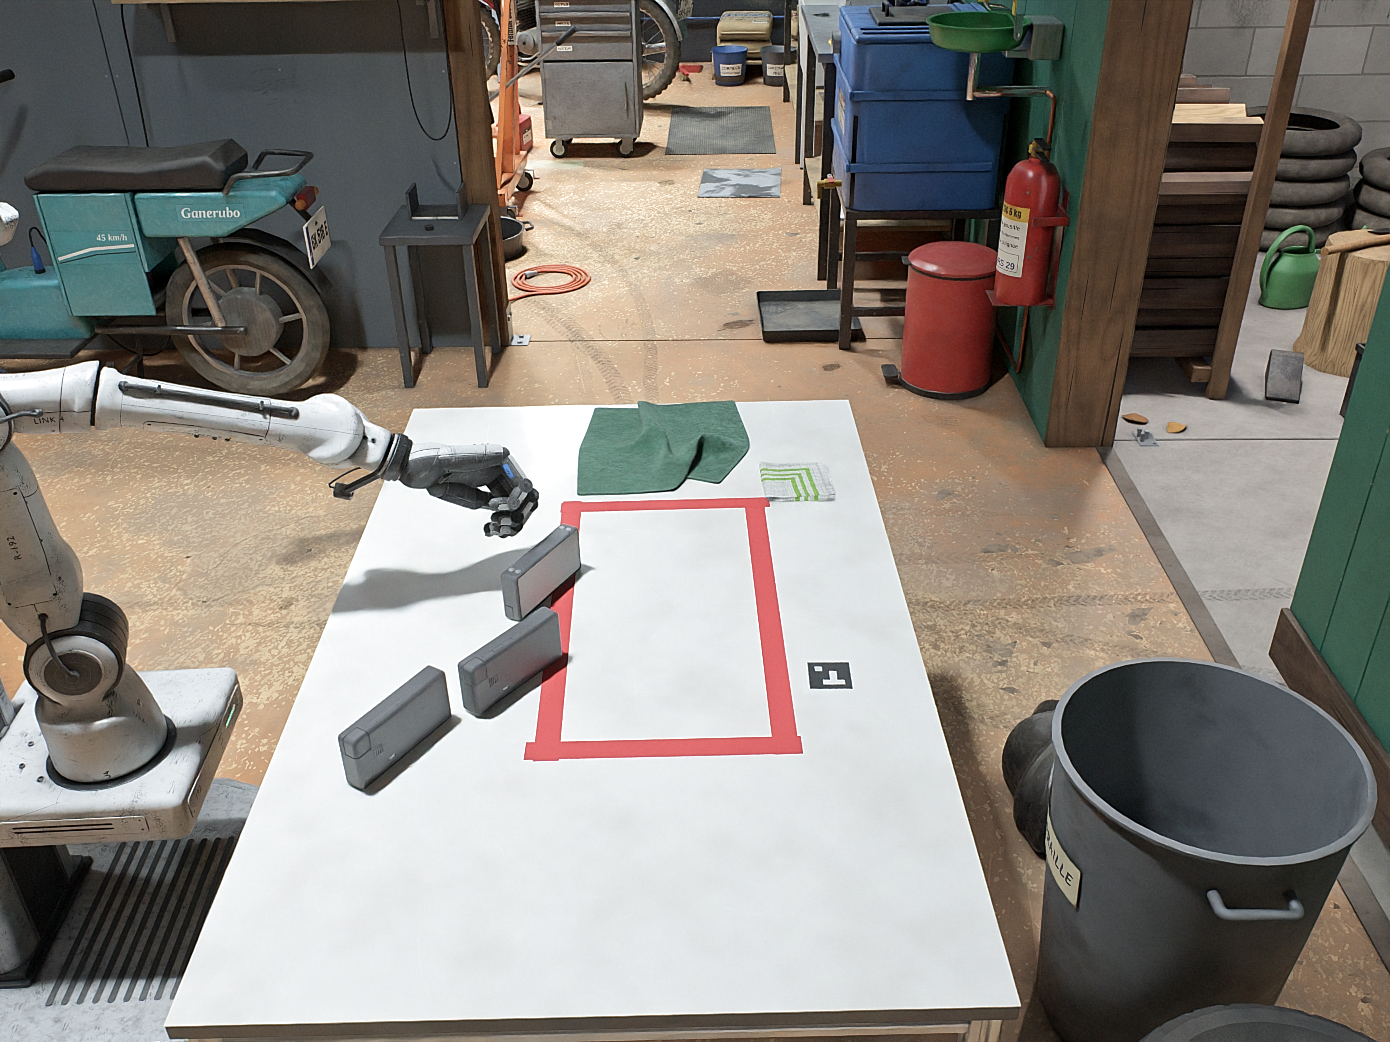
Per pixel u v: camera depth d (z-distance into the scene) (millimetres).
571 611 1683
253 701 2750
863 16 4149
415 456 1605
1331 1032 1463
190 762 1701
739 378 4179
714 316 4661
